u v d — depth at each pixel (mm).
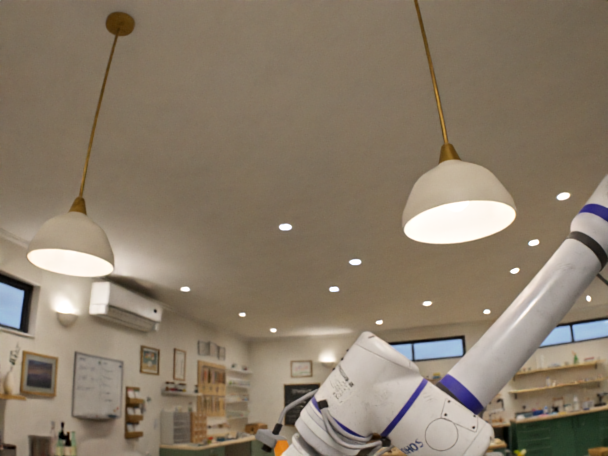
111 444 4126
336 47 1643
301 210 3022
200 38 1568
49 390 3441
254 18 1494
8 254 3243
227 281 4603
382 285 4918
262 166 2468
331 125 2125
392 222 3257
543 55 1646
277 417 7724
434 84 1074
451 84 1843
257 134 2178
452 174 883
